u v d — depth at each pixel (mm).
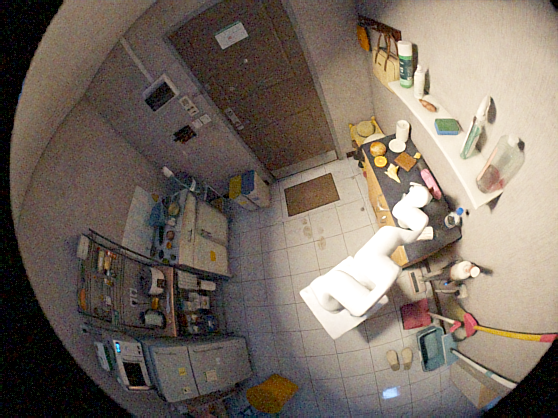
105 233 934
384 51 888
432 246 775
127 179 1370
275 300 1653
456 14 312
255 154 2040
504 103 311
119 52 753
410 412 462
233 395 943
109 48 628
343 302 459
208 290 1754
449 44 437
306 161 2274
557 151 143
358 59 1357
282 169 2315
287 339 1382
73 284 375
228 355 1084
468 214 673
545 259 169
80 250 511
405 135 1098
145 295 1082
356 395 831
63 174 573
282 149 2055
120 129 1298
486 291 489
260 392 791
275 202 2302
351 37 1195
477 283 581
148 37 801
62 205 520
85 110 835
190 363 708
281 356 1275
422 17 483
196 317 1250
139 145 1539
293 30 1108
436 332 974
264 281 1800
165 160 1808
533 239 245
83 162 827
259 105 1578
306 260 1812
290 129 1858
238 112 1588
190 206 1701
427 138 932
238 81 1355
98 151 1025
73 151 706
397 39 746
